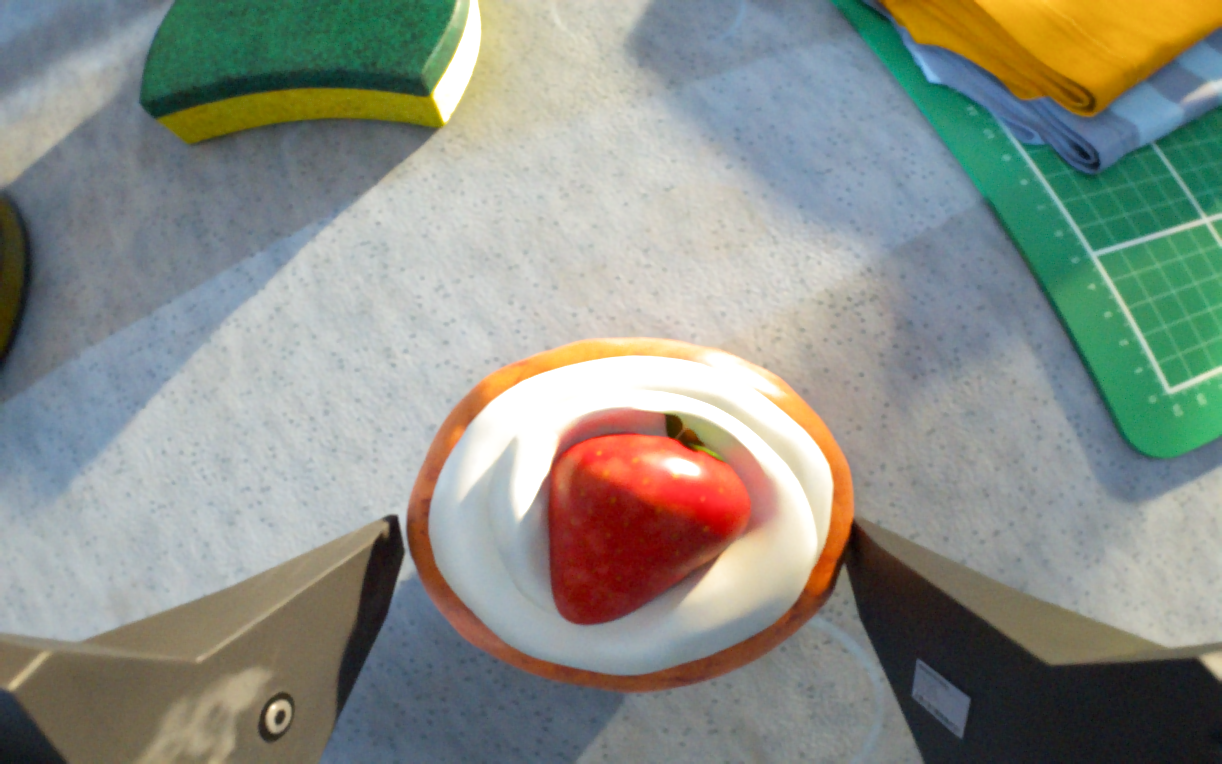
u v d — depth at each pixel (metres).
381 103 0.175
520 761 0.150
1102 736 0.055
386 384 0.170
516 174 0.182
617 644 0.095
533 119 0.186
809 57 0.191
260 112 0.179
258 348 0.173
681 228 0.178
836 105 0.187
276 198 0.182
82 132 0.190
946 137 0.182
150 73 0.162
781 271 0.176
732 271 0.176
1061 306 0.170
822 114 0.186
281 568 0.094
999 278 0.175
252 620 0.077
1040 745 0.064
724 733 0.151
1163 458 0.164
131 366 0.172
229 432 0.168
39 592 0.158
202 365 0.172
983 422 0.167
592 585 0.093
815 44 0.192
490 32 0.194
